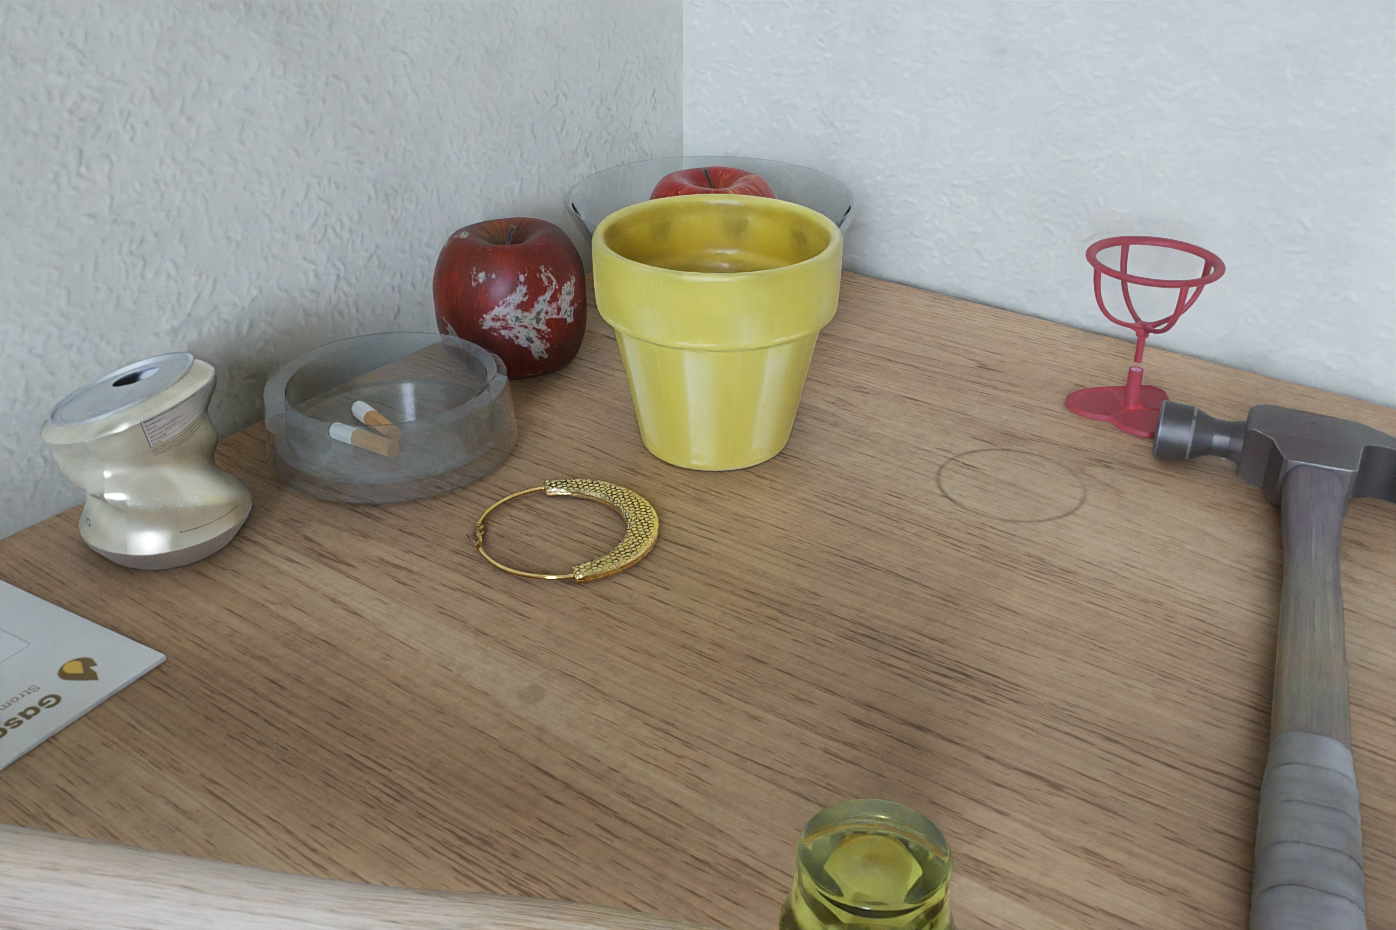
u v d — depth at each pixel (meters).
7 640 0.465
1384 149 0.612
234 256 0.600
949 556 0.519
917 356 0.683
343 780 0.407
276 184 0.607
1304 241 0.649
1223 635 0.473
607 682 0.450
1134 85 0.669
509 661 0.460
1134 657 0.462
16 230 0.513
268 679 0.450
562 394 0.643
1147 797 0.401
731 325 0.523
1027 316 0.730
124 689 0.445
